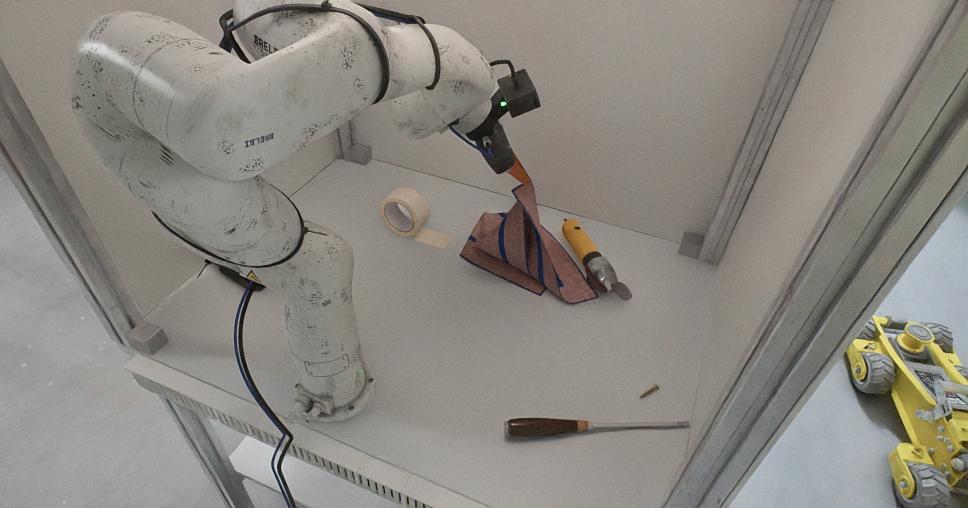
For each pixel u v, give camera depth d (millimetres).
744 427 476
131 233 892
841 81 599
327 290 666
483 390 880
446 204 1243
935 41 268
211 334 942
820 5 794
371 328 966
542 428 809
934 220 305
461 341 952
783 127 869
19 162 674
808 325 389
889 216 322
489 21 1041
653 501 758
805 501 1514
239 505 1326
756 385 429
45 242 2166
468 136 851
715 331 899
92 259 808
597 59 1006
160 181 457
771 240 696
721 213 1051
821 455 1619
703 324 1004
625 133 1071
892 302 2107
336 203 1230
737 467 497
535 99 808
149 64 385
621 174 1129
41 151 692
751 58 906
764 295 640
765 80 918
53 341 1813
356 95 455
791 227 615
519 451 805
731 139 999
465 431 825
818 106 671
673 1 900
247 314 978
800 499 1517
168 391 884
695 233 1145
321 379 782
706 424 522
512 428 805
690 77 962
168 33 401
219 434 1592
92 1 734
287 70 395
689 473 532
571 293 1048
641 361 936
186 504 1441
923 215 306
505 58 1074
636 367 926
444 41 615
